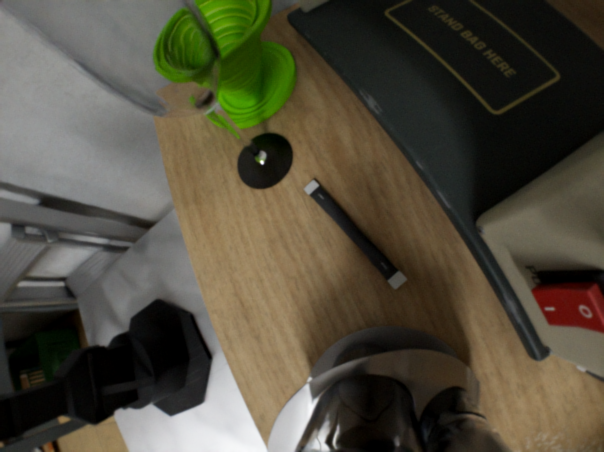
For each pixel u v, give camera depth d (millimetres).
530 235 91
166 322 390
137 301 427
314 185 202
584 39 135
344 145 205
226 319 207
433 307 165
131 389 274
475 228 144
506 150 145
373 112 180
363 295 180
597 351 71
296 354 186
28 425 154
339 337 179
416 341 163
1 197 270
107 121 307
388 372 112
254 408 186
